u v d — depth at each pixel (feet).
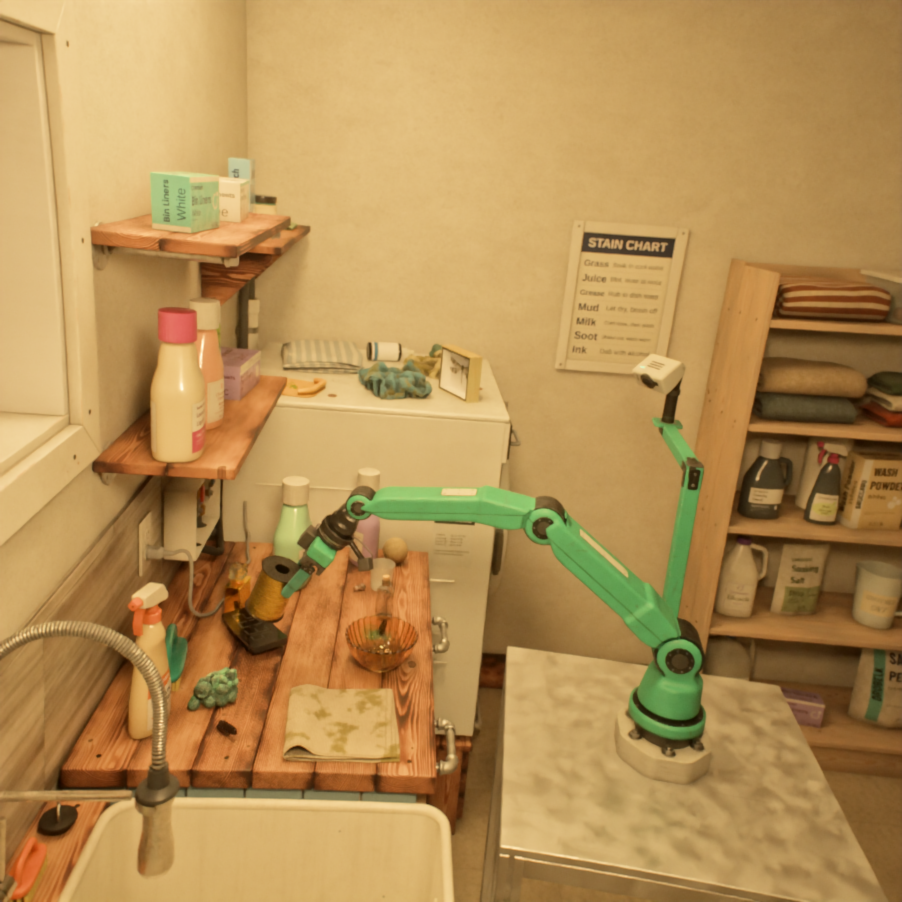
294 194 9.106
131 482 5.719
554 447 10.054
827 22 8.817
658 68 8.870
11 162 4.141
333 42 8.696
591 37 8.762
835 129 9.113
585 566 5.135
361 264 9.343
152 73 5.682
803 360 9.398
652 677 5.397
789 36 8.837
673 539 5.949
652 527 10.402
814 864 4.859
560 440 10.030
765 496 9.380
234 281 7.241
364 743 5.118
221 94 7.657
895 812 9.679
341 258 9.318
